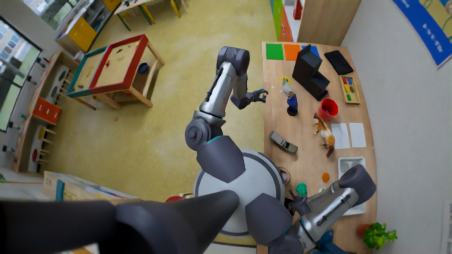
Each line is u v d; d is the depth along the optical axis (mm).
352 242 597
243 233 348
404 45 433
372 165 707
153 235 59
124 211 65
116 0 3714
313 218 316
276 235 306
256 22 2413
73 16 2874
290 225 329
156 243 57
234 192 345
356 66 902
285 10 1406
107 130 2237
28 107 2051
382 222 549
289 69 994
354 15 781
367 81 794
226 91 446
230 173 370
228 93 459
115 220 62
